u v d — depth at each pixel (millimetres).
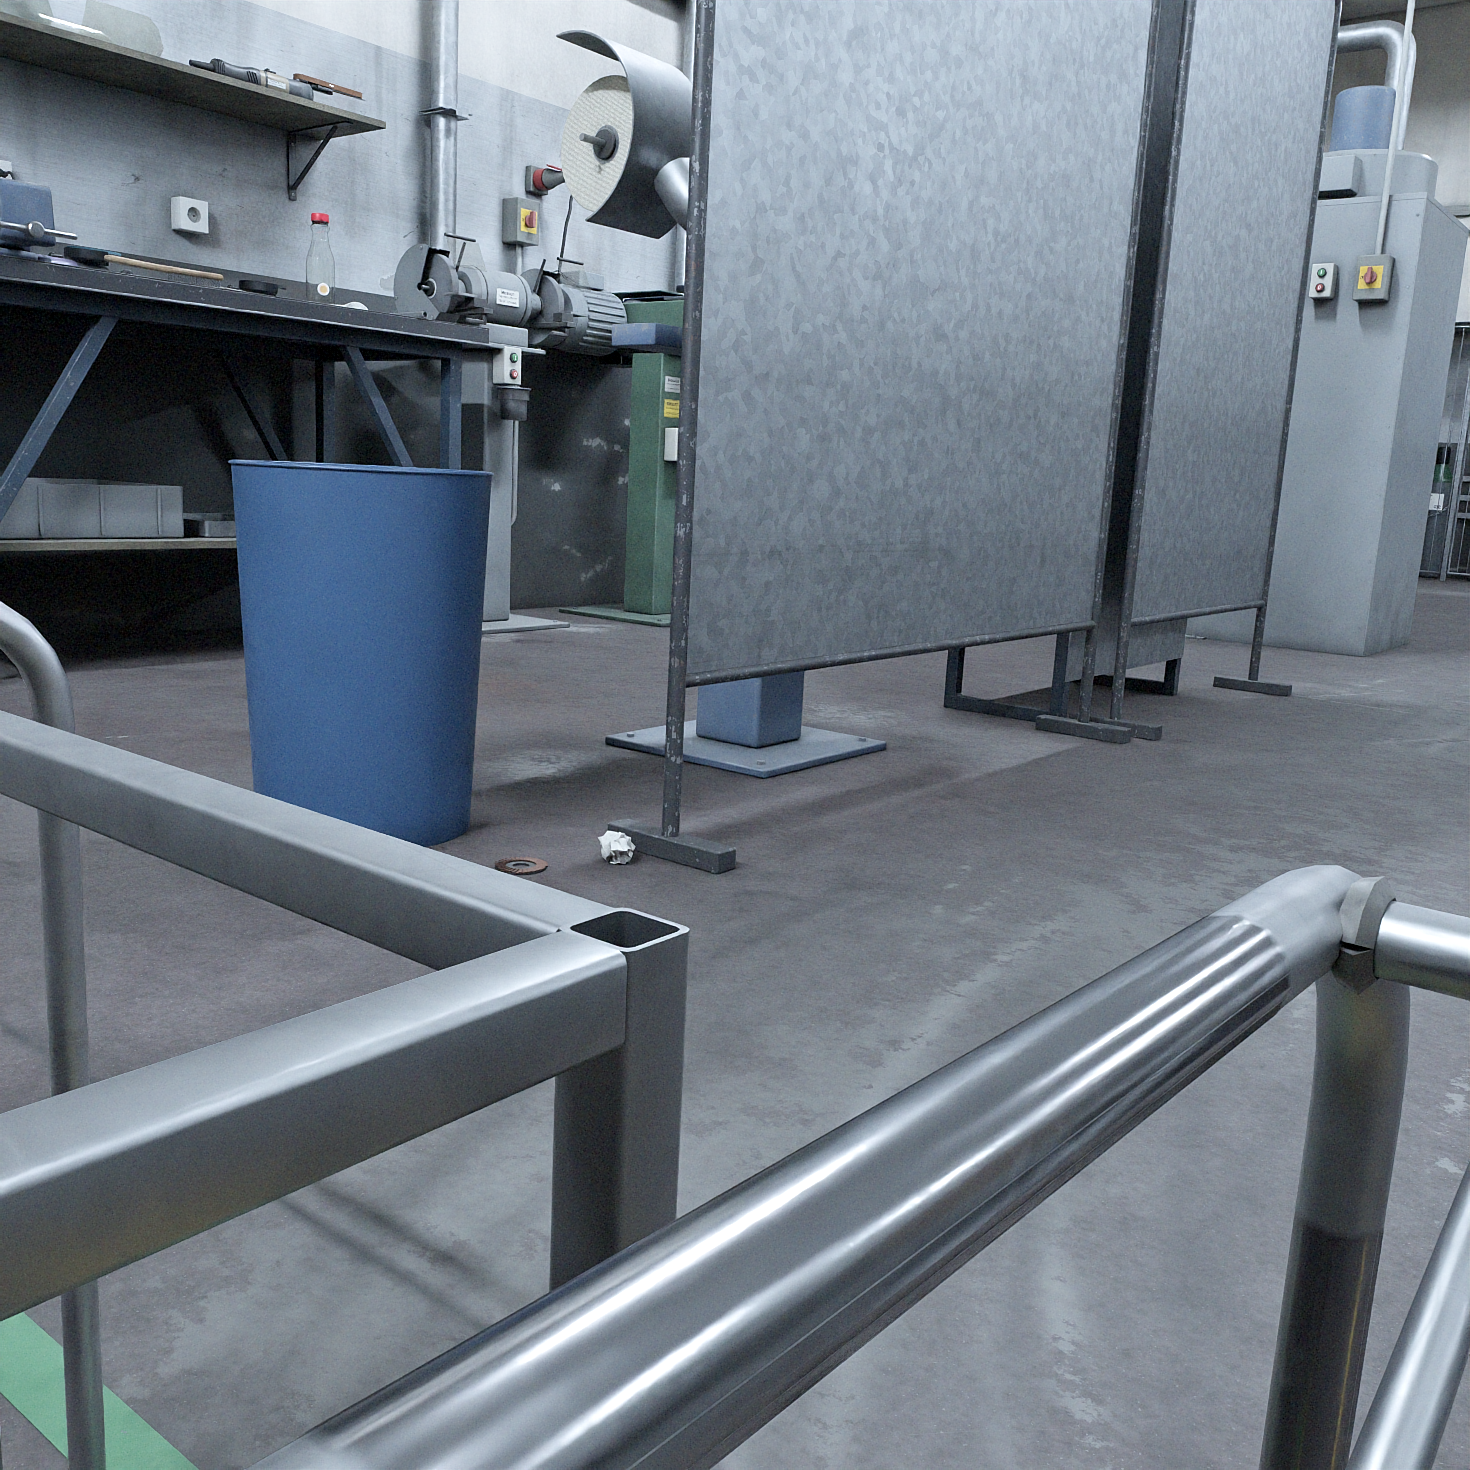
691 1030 1262
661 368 4515
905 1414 757
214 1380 757
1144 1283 894
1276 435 3496
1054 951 1527
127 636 3626
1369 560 4576
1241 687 3667
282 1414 733
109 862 1676
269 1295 835
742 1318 97
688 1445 91
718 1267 99
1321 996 248
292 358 3924
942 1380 788
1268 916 190
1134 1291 885
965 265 2195
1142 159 2645
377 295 4118
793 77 1776
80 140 3367
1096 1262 916
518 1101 1104
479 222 4379
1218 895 1773
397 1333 805
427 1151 1018
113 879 1612
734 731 2502
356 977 1348
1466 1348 126
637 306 4573
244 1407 736
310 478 1651
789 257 1829
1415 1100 1191
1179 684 3726
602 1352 90
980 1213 121
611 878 1714
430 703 1767
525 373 4633
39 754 400
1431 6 9770
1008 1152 125
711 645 1826
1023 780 2408
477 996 232
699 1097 1128
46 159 3311
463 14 4205
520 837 1880
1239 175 3006
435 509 1709
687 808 2088
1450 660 4649
